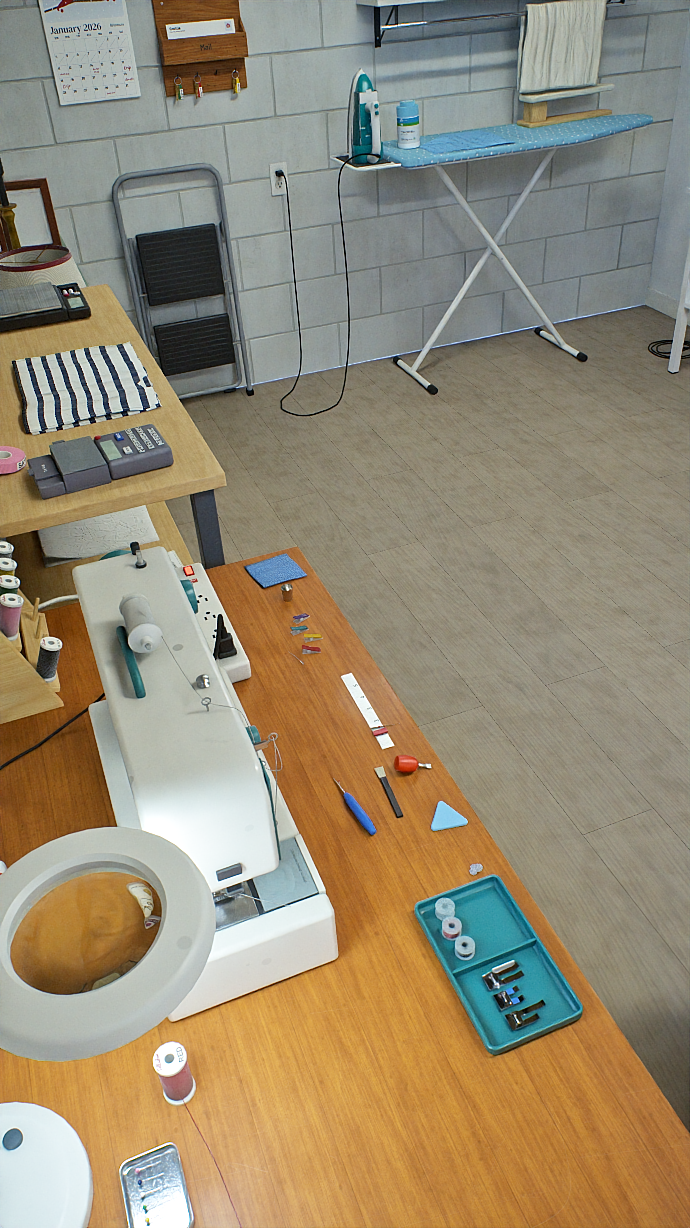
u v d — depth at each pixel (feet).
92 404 5.434
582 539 9.391
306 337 12.939
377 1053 2.765
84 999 1.808
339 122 11.515
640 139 13.146
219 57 10.447
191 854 2.454
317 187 11.855
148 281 11.482
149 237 11.242
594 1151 2.515
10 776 3.767
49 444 5.108
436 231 12.781
